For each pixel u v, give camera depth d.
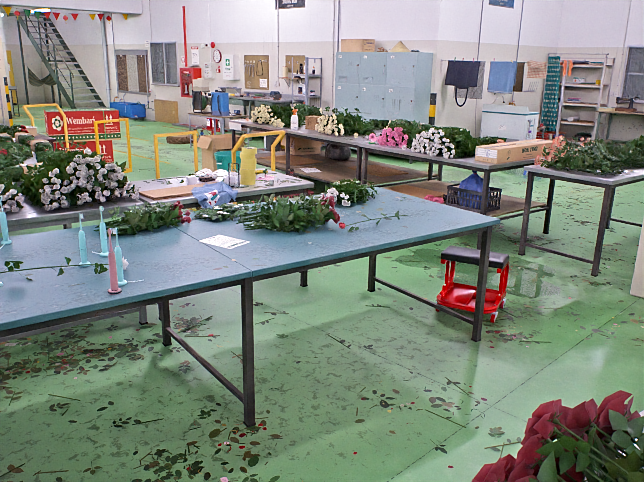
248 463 2.548
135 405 2.963
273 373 3.288
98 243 2.897
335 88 10.987
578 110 12.709
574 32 12.457
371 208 3.684
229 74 13.534
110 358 3.415
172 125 15.323
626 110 11.670
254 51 13.051
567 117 12.901
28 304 2.172
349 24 11.031
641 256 4.387
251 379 2.740
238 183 4.092
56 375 3.228
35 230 5.900
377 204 3.790
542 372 3.350
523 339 3.744
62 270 2.483
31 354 3.450
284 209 3.104
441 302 4.038
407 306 4.223
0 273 2.476
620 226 6.430
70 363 3.348
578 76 12.573
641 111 11.750
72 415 2.871
